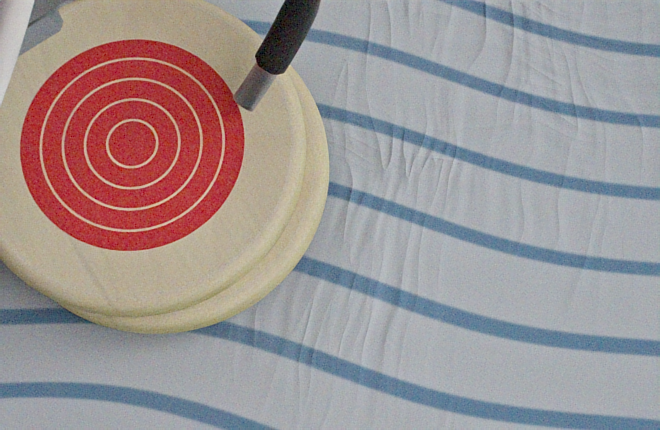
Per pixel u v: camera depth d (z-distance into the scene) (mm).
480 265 549
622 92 562
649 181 554
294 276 550
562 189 554
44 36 363
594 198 553
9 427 541
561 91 562
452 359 542
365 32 569
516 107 561
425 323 545
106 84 539
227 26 543
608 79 563
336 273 550
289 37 510
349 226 553
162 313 528
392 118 561
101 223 528
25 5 266
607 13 568
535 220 552
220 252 525
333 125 561
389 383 541
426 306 546
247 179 530
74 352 546
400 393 540
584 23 567
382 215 554
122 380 543
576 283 547
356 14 570
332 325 546
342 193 556
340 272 550
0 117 538
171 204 529
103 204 530
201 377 543
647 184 554
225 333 546
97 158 533
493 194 555
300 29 508
